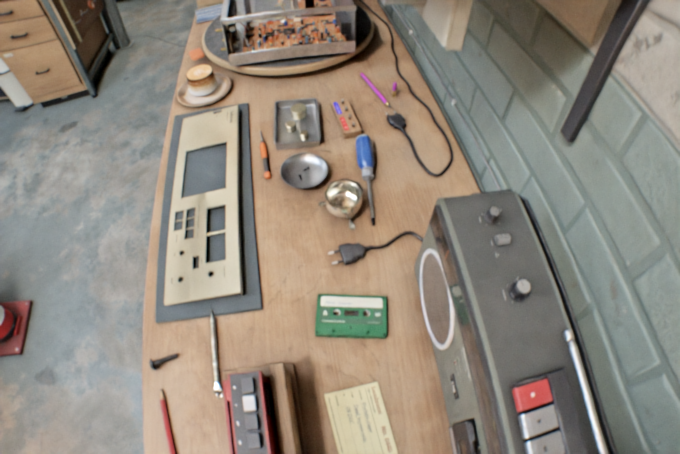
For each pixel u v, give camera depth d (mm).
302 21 883
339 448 449
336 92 843
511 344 345
